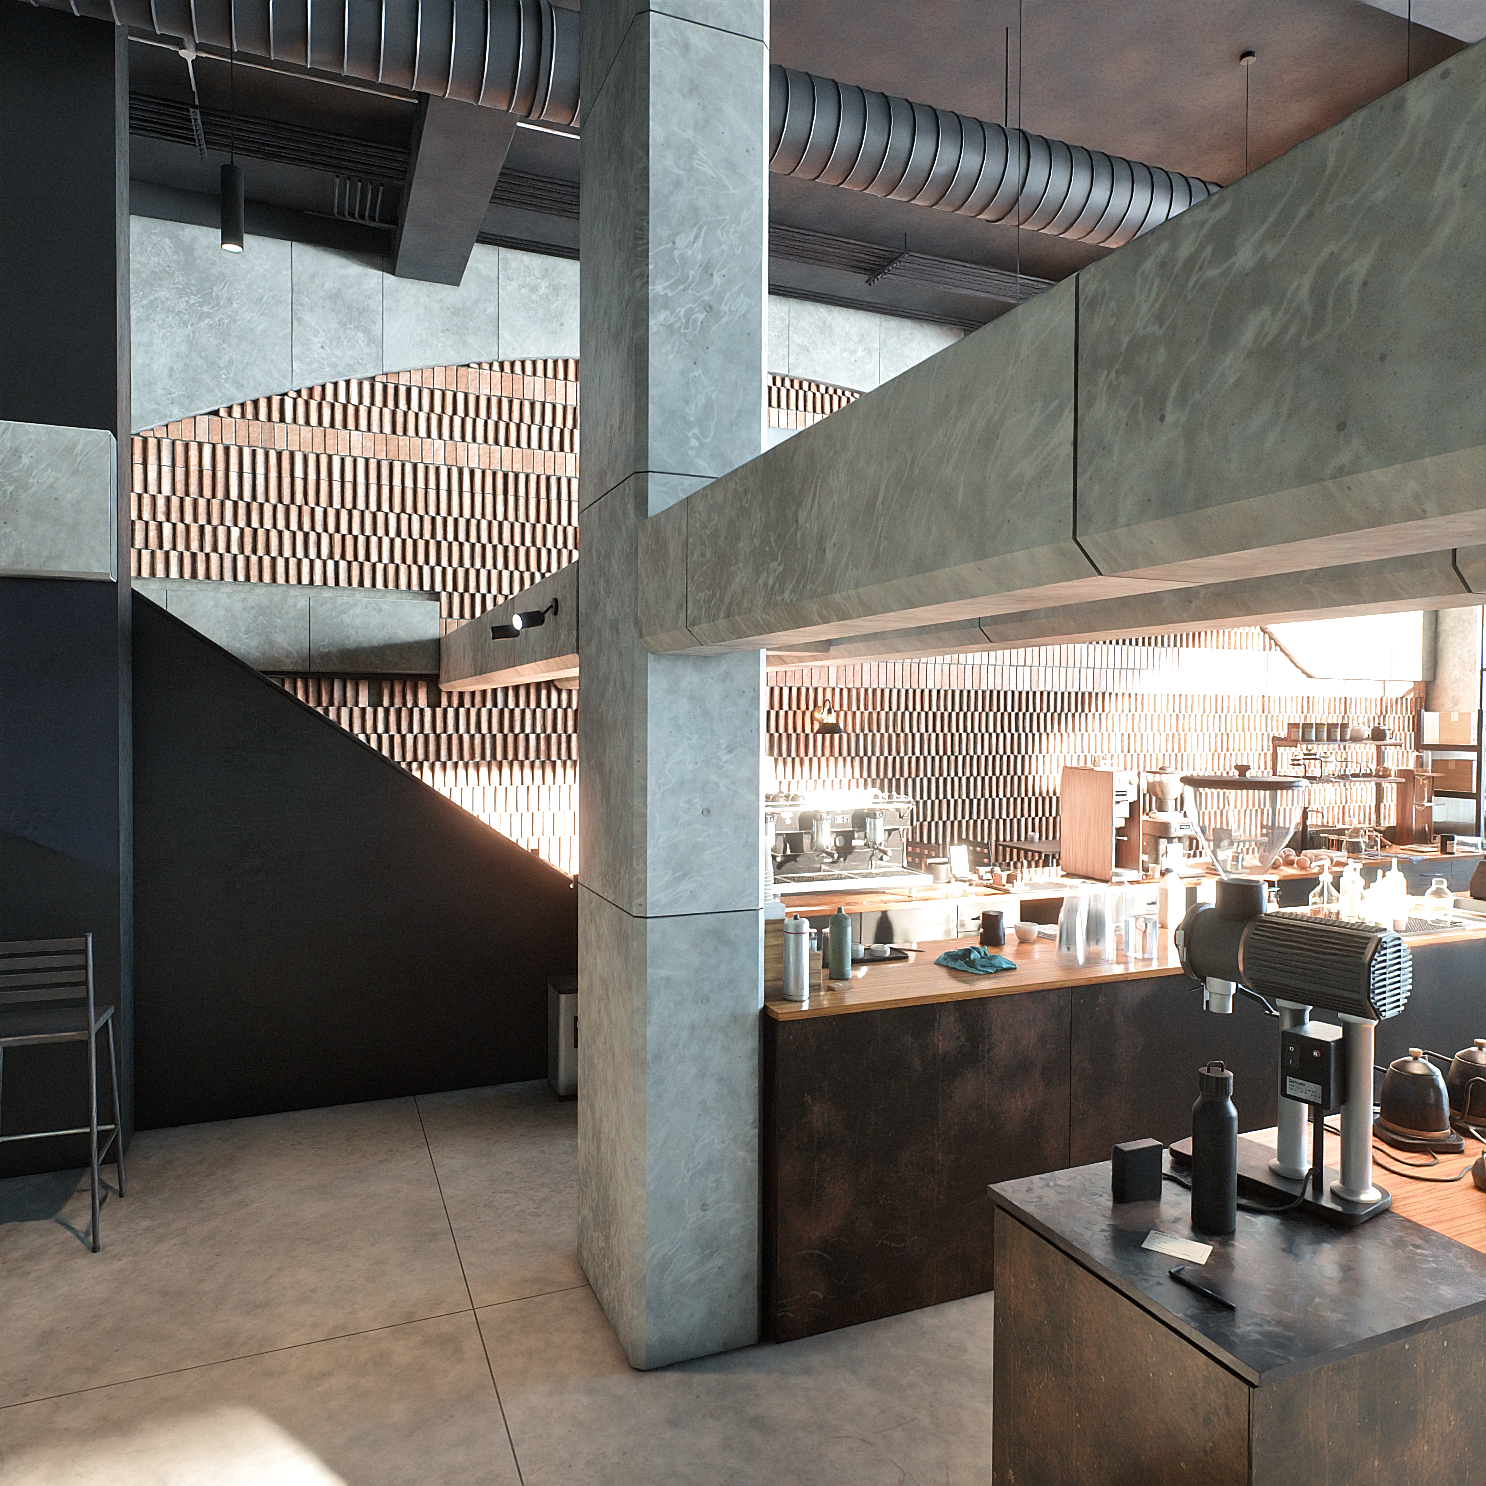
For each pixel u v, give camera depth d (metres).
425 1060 4.898
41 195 3.972
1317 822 10.374
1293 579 1.846
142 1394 2.726
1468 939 4.079
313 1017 4.706
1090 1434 1.714
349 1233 3.579
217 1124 4.524
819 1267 3.000
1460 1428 1.590
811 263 7.132
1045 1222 1.824
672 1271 2.858
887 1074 3.075
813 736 8.204
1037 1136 3.291
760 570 2.027
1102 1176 2.009
